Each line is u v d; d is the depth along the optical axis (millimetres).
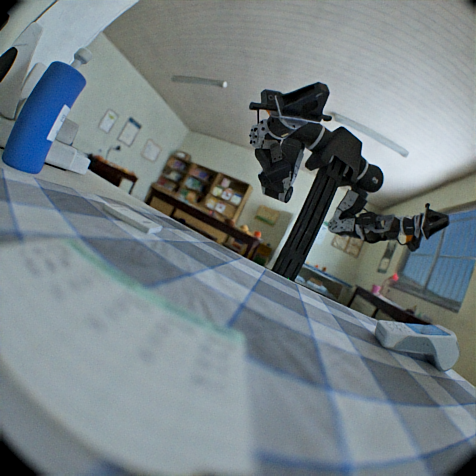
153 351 70
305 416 63
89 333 57
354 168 544
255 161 5238
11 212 78
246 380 80
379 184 581
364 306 3330
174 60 2404
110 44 1913
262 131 365
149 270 154
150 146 4570
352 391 91
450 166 1658
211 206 4945
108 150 3439
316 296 399
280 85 2312
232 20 1358
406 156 2121
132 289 109
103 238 158
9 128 146
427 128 1482
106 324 68
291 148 547
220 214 5278
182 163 5624
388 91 1431
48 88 131
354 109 2050
